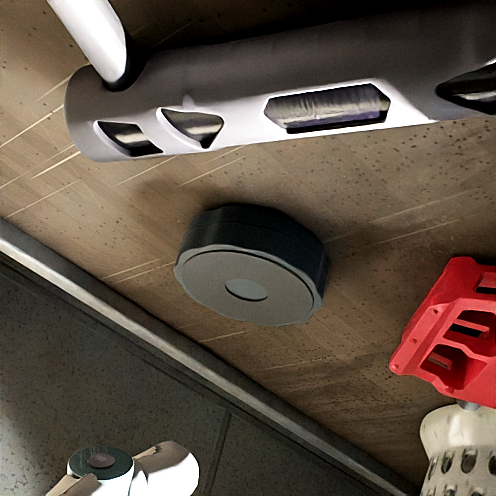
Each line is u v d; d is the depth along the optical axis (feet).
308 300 1.227
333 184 1.112
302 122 0.858
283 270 1.173
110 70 0.903
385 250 1.214
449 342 1.240
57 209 1.339
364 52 0.790
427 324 1.188
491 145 0.978
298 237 1.190
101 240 1.390
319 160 1.077
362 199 1.125
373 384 1.607
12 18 0.992
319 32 0.826
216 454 2.070
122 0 0.925
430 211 1.111
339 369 1.587
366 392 1.646
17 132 1.186
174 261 1.390
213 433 2.078
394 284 1.286
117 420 1.889
